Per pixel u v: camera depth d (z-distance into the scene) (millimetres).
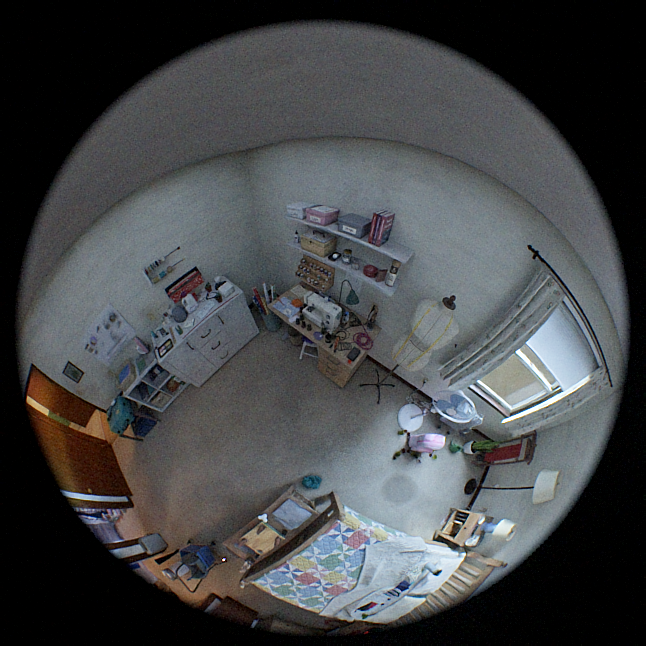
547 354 559
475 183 500
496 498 680
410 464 1581
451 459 1529
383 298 1610
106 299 837
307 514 959
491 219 570
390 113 215
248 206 1798
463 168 486
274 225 1889
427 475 1455
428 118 166
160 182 769
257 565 515
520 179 173
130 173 218
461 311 1108
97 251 551
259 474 1503
